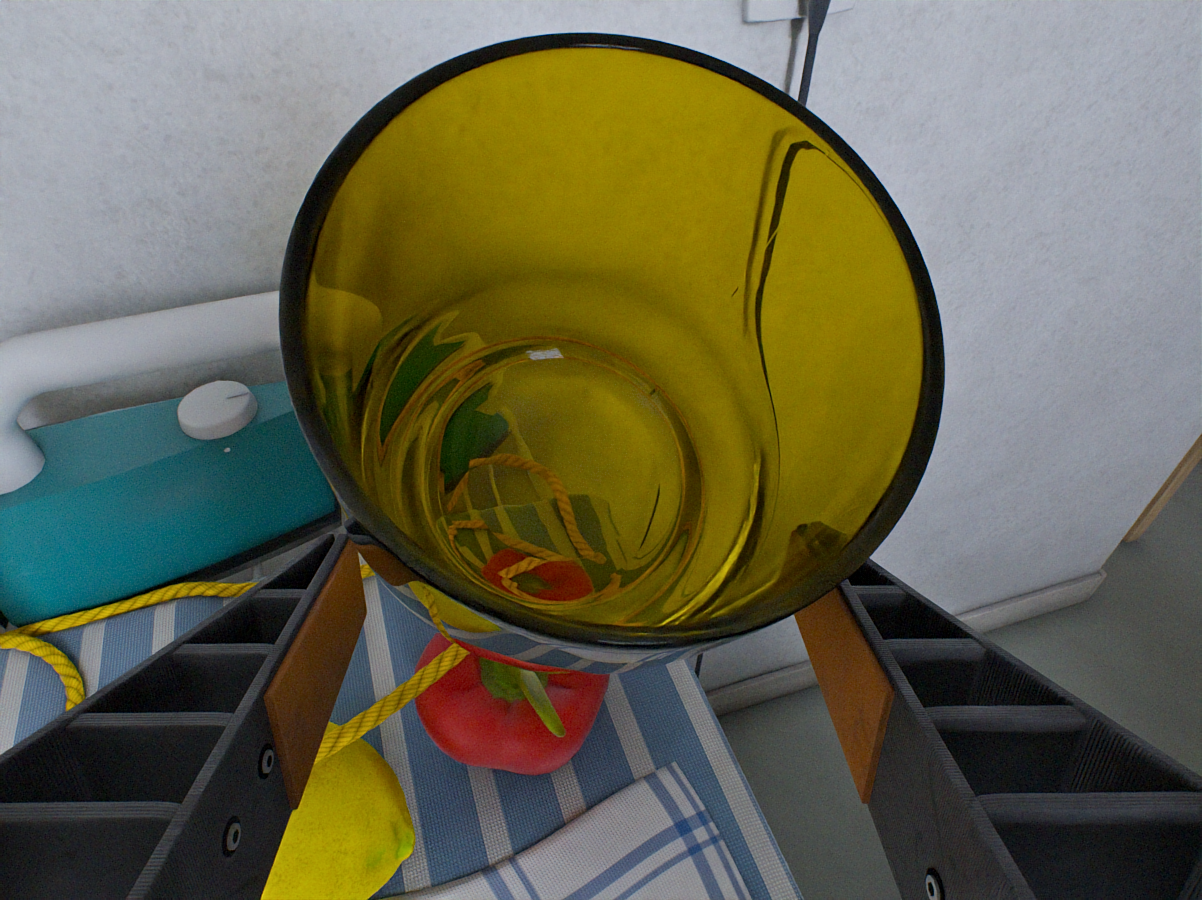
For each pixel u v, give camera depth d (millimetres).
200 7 434
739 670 1223
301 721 99
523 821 338
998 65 614
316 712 105
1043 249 773
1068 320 864
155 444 428
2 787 80
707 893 315
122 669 393
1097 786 87
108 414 446
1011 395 930
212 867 77
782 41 548
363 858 283
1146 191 761
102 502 407
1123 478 1168
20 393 377
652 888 317
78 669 393
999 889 68
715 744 360
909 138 635
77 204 483
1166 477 1210
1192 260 857
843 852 1143
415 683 303
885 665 94
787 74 566
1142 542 1529
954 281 766
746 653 1190
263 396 454
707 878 319
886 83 595
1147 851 77
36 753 82
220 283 545
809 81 540
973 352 852
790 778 1220
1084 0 597
